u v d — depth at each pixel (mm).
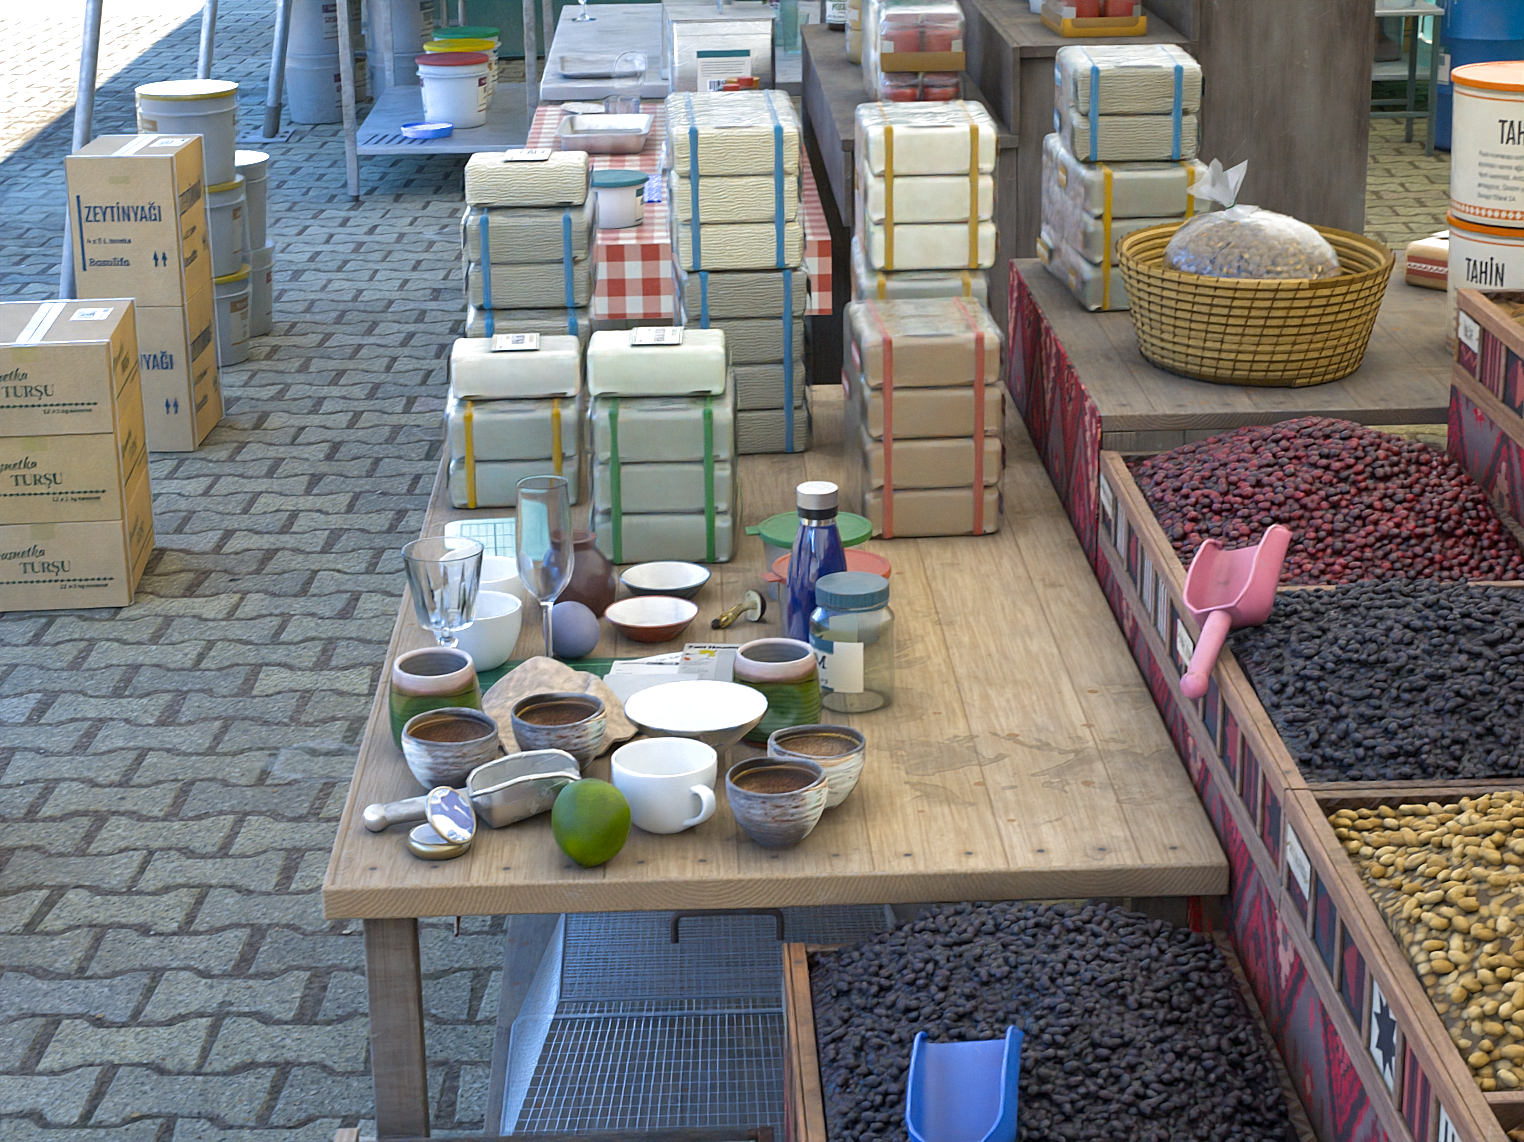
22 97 12033
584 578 3097
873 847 2510
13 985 3938
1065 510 3515
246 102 11799
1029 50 5026
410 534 5934
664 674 2929
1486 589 2729
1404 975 1943
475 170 3738
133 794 4595
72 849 4388
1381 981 1957
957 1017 2208
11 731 4876
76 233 6432
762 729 2729
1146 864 2466
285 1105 3598
